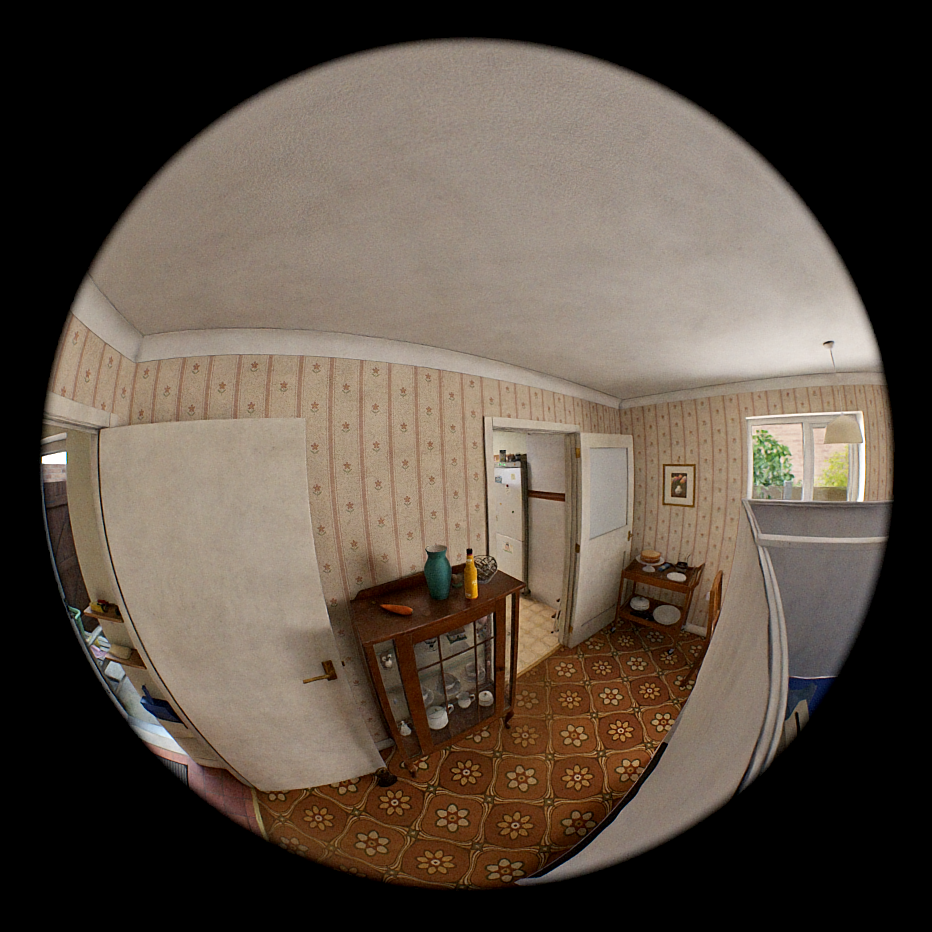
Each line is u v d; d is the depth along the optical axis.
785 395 0.979
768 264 0.262
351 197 0.310
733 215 0.198
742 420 1.338
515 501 2.904
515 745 0.986
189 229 0.190
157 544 0.425
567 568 1.927
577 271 0.578
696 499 1.721
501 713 1.042
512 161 0.258
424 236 0.459
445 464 1.236
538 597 2.783
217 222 0.224
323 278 0.545
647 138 0.131
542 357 1.274
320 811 0.367
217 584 0.548
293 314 0.680
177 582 0.455
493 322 0.908
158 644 0.341
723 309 0.569
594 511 1.913
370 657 0.715
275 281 0.496
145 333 0.396
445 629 0.861
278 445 0.699
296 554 0.723
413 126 0.176
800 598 0.345
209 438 0.560
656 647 1.585
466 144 0.223
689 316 0.687
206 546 0.540
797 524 0.416
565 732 1.024
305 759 0.568
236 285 0.446
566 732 1.022
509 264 0.573
